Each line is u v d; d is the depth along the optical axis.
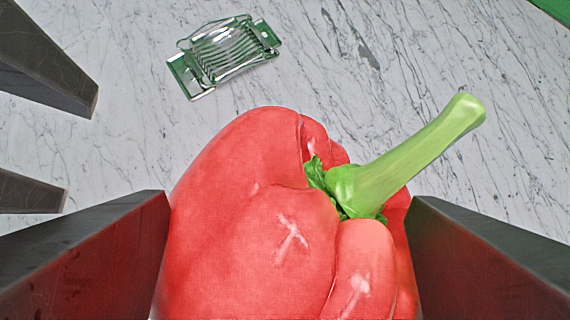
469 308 0.061
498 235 0.060
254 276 0.076
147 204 0.082
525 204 0.418
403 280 0.097
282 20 0.486
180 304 0.089
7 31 0.056
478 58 0.475
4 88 0.072
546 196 0.421
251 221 0.080
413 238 0.092
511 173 0.429
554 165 0.433
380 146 0.436
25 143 0.432
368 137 0.439
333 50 0.473
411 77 0.464
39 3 0.496
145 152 0.430
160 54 0.469
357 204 0.102
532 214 0.414
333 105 0.451
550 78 0.470
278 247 0.076
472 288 0.060
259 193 0.083
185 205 0.095
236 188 0.086
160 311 0.098
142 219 0.079
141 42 0.474
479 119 0.083
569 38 0.493
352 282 0.080
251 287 0.076
